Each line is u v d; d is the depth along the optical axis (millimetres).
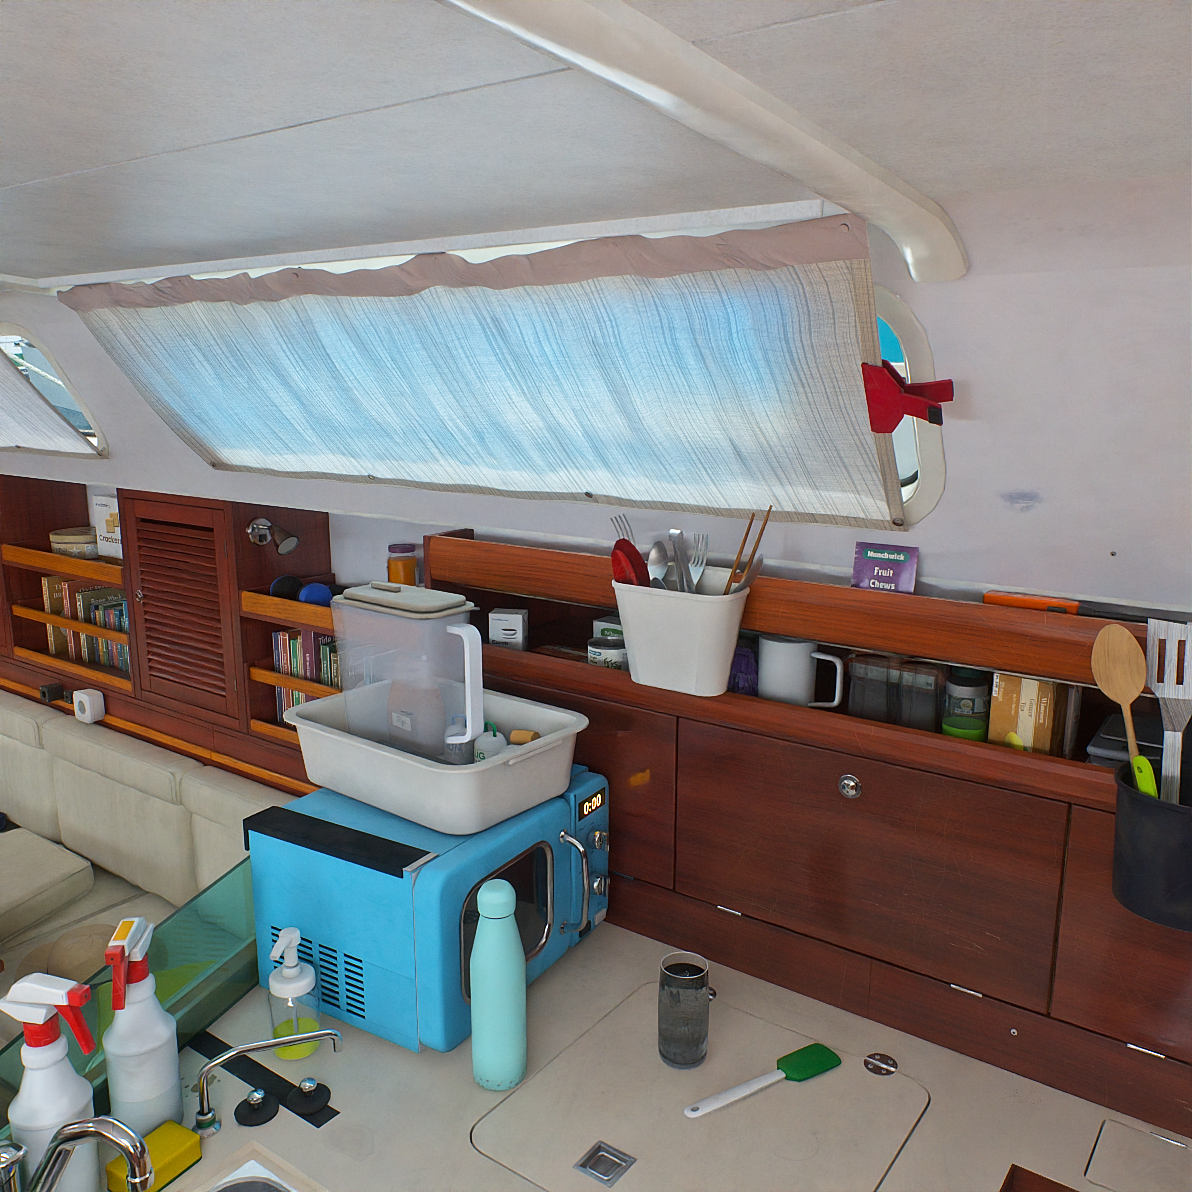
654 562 1556
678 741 1594
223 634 2486
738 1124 1273
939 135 784
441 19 603
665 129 802
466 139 854
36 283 1859
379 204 1114
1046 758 1278
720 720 1543
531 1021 1475
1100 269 1028
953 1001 1400
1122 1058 1281
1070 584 1285
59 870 2712
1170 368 1054
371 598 1510
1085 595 1283
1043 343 1106
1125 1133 1259
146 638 2694
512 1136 1253
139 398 2199
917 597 1341
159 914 2665
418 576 2416
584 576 1646
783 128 738
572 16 547
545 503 1718
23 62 706
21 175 1053
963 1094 1327
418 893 1327
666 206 1058
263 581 2478
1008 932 1339
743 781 1536
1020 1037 1353
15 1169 1046
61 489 3209
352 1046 1420
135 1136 971
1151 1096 1268
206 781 2481
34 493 3145
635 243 1169
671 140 830
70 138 902
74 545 3023
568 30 559
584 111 766
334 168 969
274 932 1495
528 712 1653
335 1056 1399
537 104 755
